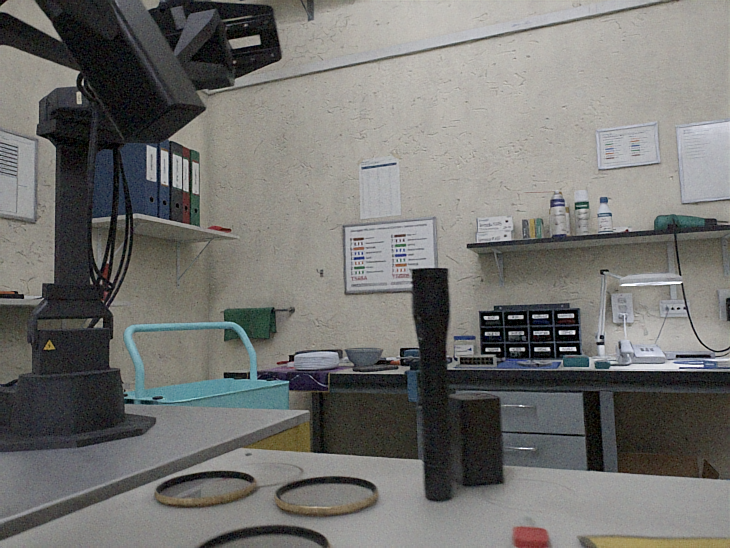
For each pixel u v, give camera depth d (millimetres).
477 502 456
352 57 2858
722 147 2252
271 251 2977
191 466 635
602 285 2291
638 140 2365
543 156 2506
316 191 2904
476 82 2638
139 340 2607
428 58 2732
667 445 2258
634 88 2390
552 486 493
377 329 2734
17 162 2085
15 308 2052
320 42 2954
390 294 2722
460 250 2613
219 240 2908
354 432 2742
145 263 2670
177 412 924
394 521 419
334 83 2908
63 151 786
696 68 2310
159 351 2723
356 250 2789
